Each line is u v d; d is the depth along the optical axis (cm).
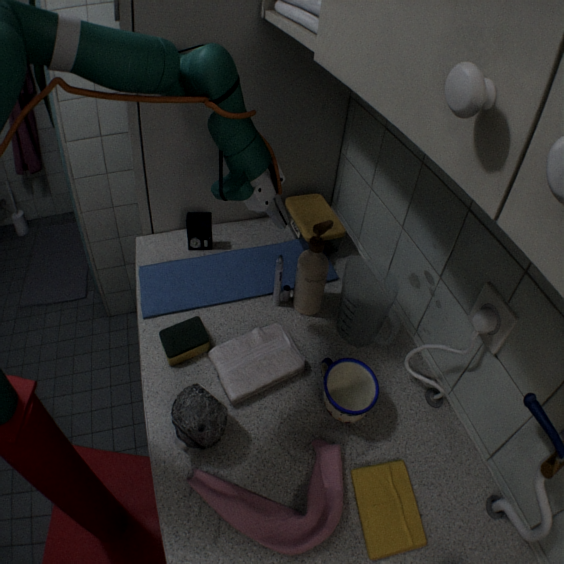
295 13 58.2
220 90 47.8
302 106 90.2
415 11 27.1
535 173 19.8
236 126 53.0
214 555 46.7
